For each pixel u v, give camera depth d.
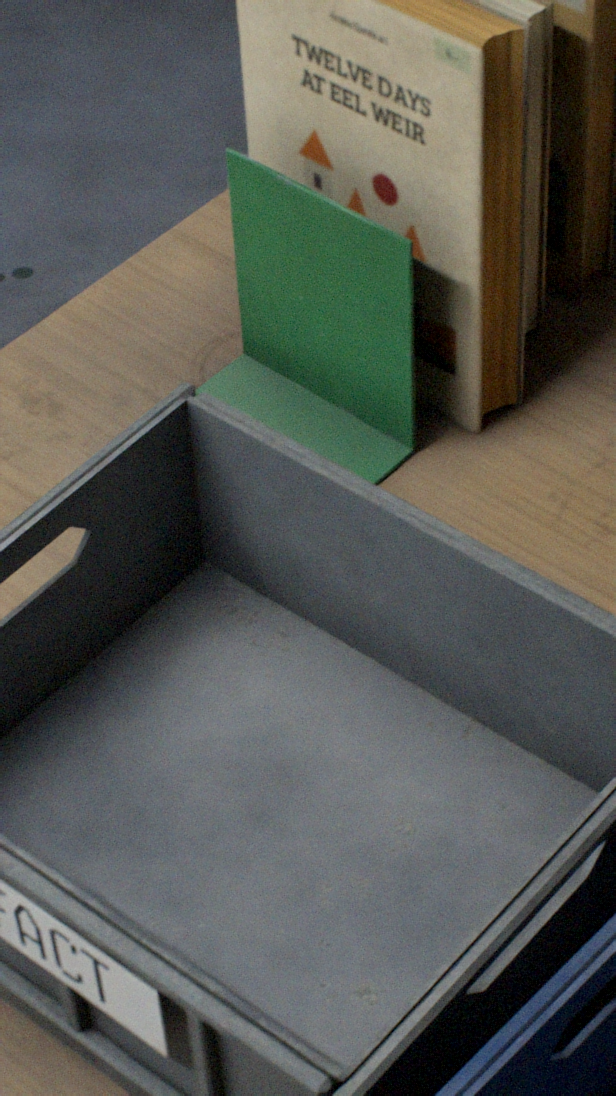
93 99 2.913
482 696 1.072
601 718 1.019
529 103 1.107
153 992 0.882
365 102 1.138
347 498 1.048
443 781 1.065
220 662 1.120
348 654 1.119
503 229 1.159
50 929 0.913
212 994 0.868
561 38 1.193
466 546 1.017
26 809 1.065
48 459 1.238
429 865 1.033
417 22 1.080
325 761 1.076
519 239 1.167
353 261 1.165
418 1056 0.887
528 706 1.052
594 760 1.042
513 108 1.109
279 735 1.088
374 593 1.080
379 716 1.093
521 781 1.063
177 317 1.311
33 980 0.989
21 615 1.062
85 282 2.673
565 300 1.305
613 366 1.266
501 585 1.009
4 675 1.073
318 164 1.192
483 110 1.086
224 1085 0.916
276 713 1.097
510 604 1.013
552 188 1.263
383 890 1.026
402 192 1.159
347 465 1.220
